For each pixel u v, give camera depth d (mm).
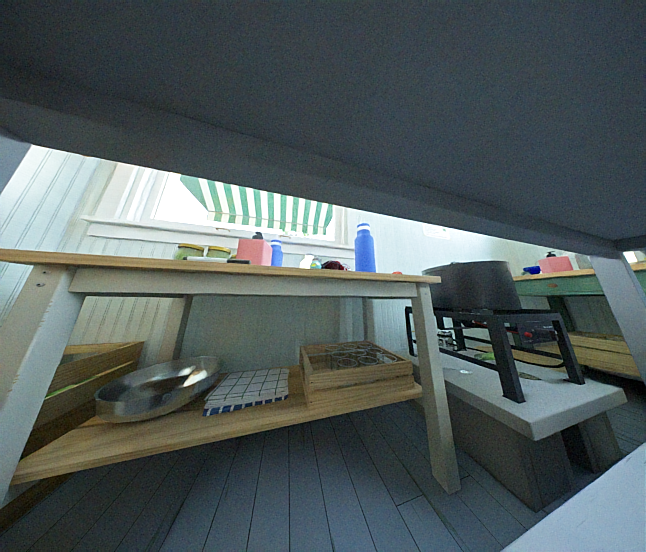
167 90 127
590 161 189
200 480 392
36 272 261
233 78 120
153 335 613
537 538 190
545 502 347
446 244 1245
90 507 340
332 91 127
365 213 1079
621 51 106
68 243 607
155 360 597
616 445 462
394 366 475
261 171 168
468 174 210
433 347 451
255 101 134
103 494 362
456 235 1309
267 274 358
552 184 227
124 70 116
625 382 883
